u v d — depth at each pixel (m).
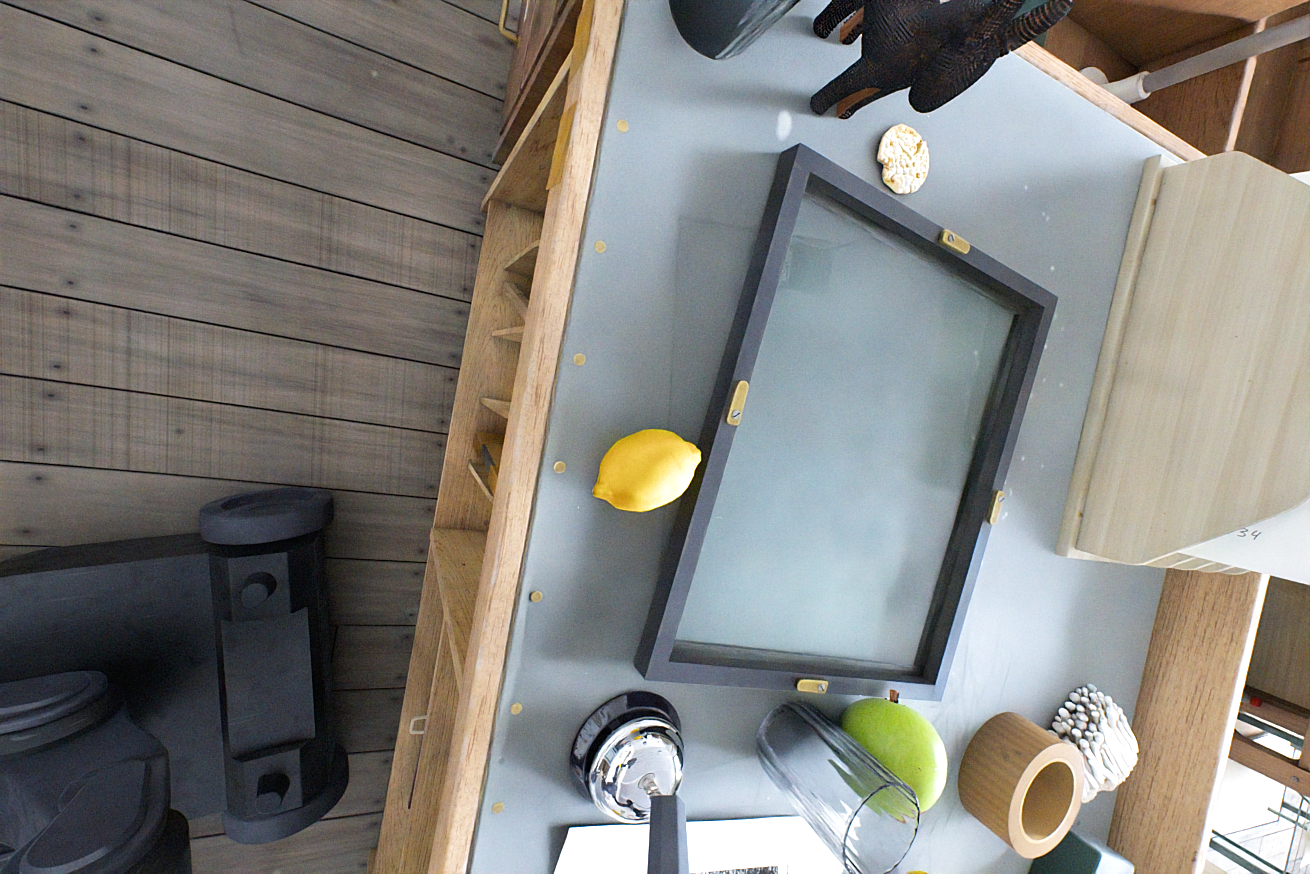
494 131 1.156
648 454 0.325
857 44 0.402
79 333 0.941
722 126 0.368
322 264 1.064
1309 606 2.210
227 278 1.009
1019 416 0.486
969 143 0.456
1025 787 0.506
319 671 0.976
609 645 0.379
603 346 0.353
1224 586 0.609
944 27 0.302
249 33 0.983
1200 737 0.610
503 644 0.351
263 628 0.925
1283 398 0.448
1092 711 0.578
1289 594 2.258
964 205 0.462
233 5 0.971
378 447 1.139
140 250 0.958
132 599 0.871
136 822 0.545
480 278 1.064
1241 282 0.479
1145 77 0.670
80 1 0.899
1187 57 0.716
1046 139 0.491
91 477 0.968
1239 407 0.468
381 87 1.069
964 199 0.461
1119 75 0.749
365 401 1.120
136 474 0.991
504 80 1.153
